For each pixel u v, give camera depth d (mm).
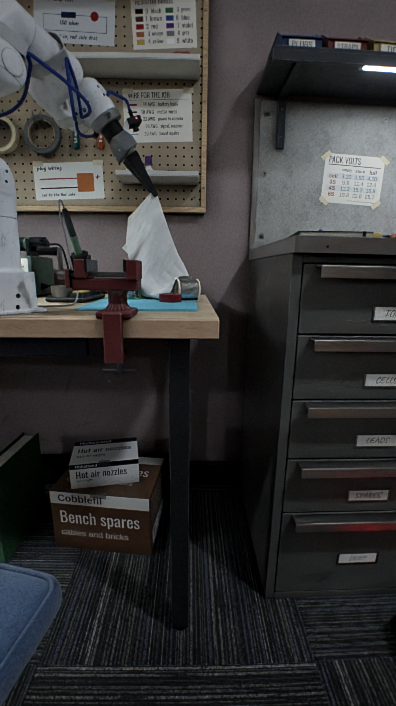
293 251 650
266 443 884
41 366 1235
